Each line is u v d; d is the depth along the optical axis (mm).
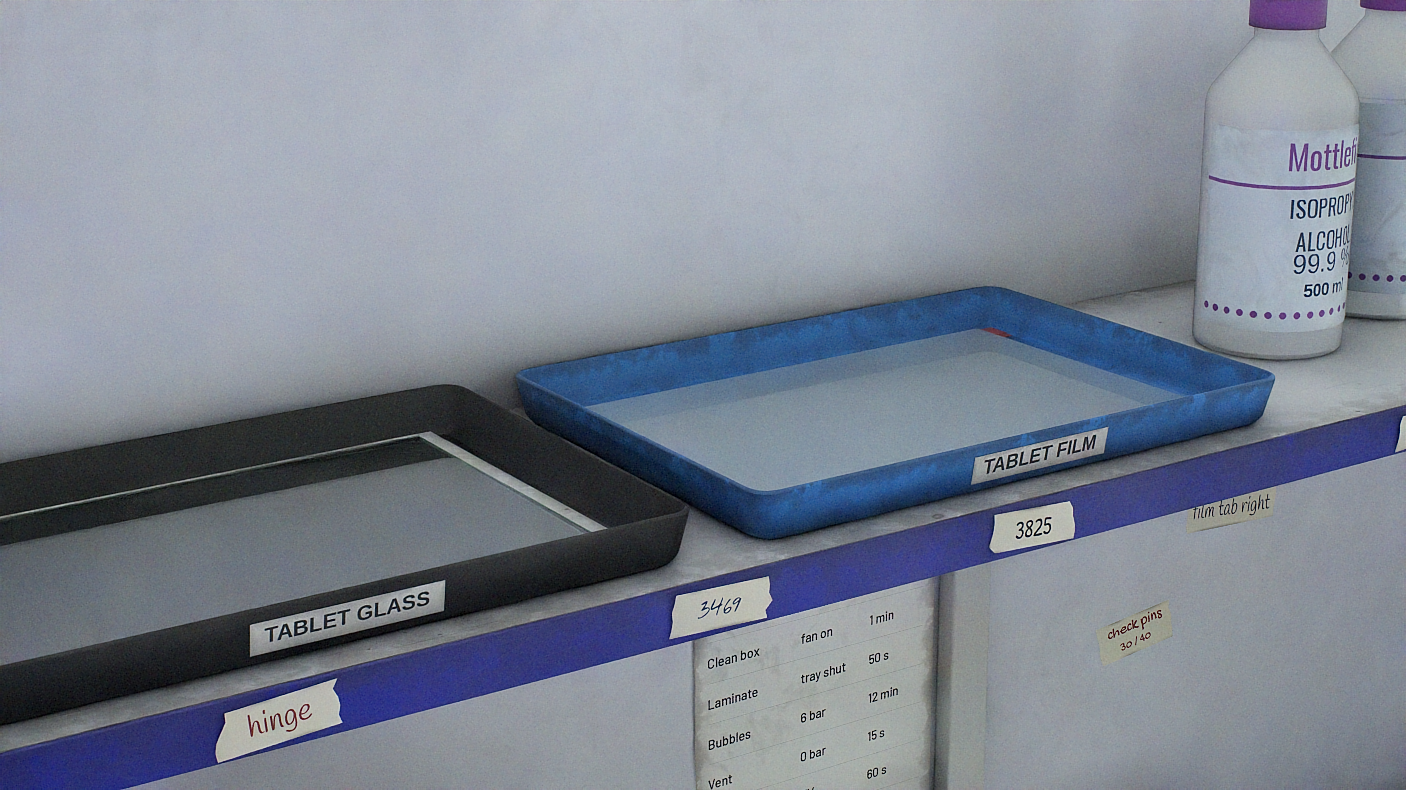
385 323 952
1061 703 1237
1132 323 1128
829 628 1129
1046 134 1130
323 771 988
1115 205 1168
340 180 924
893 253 1094
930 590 1161
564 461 880
